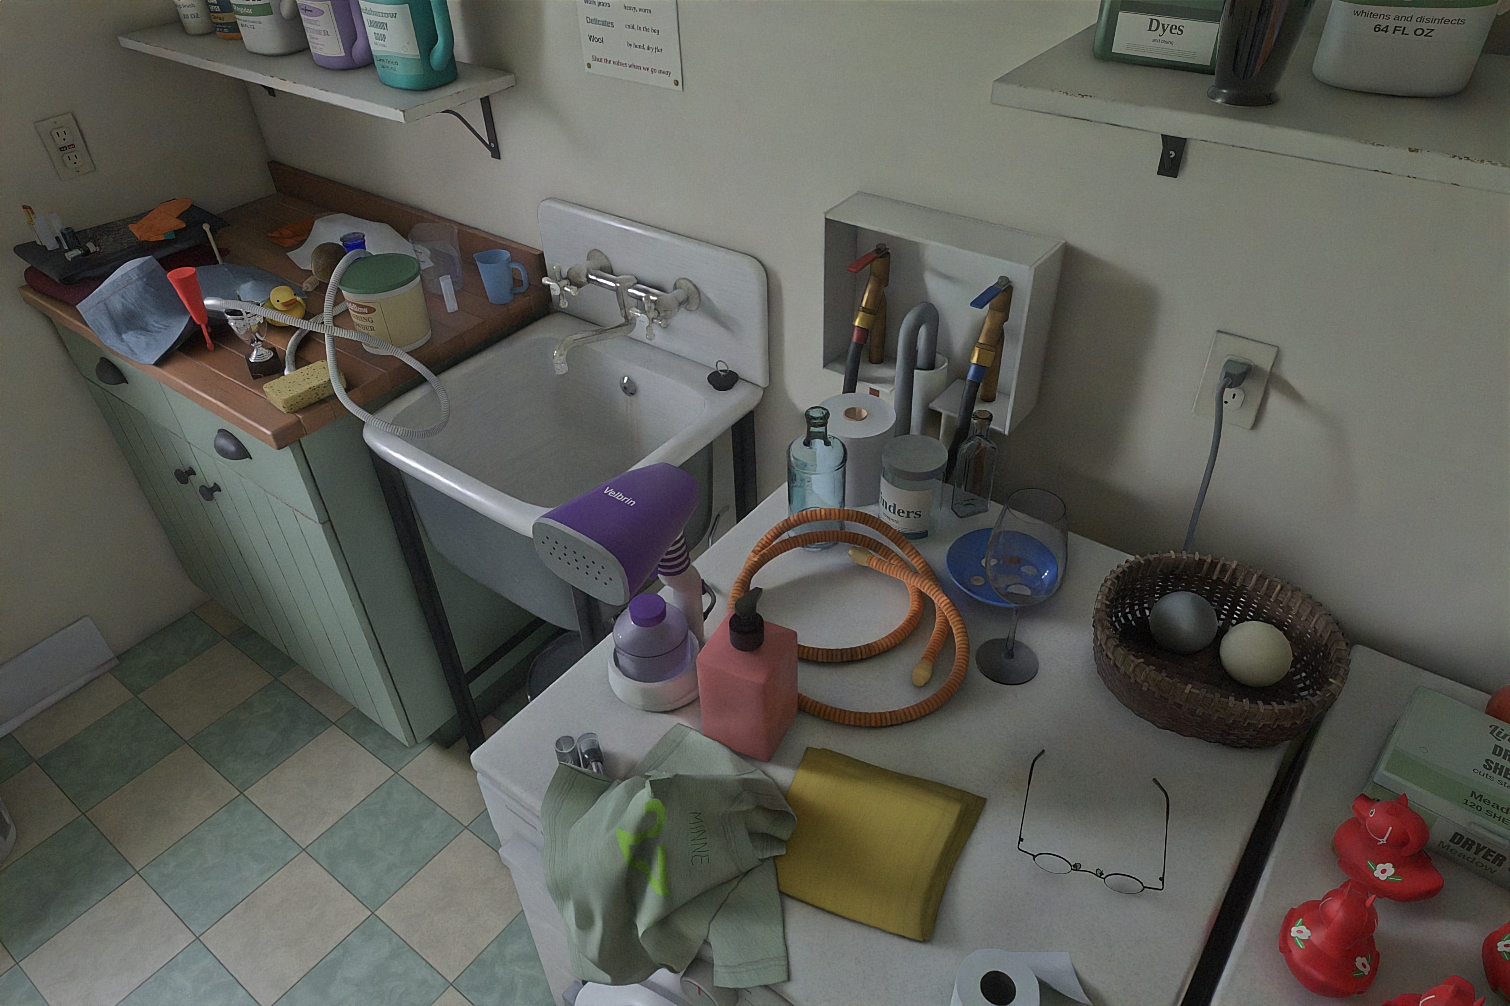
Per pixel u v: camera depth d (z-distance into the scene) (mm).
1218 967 927
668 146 1533
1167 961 852
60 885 1964
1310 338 1102
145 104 2055
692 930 897
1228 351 1161
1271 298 1105
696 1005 940
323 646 2069
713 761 1024
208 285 1875
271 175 2298
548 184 1752
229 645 2459
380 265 1694
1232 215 1085
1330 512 1193
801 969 858
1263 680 1039
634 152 1584
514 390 1836
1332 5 807
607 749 1047
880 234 1371
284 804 2092
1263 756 1010
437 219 1985
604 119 1586
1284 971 842
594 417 1878
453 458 1774
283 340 1765
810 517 1219
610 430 1868
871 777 999
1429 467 1097
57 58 1906
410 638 1956
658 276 1662
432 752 2183
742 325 1601
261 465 1715
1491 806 883
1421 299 1016
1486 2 744
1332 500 1184
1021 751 1025
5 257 1956
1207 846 934
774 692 976
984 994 807
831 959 864
